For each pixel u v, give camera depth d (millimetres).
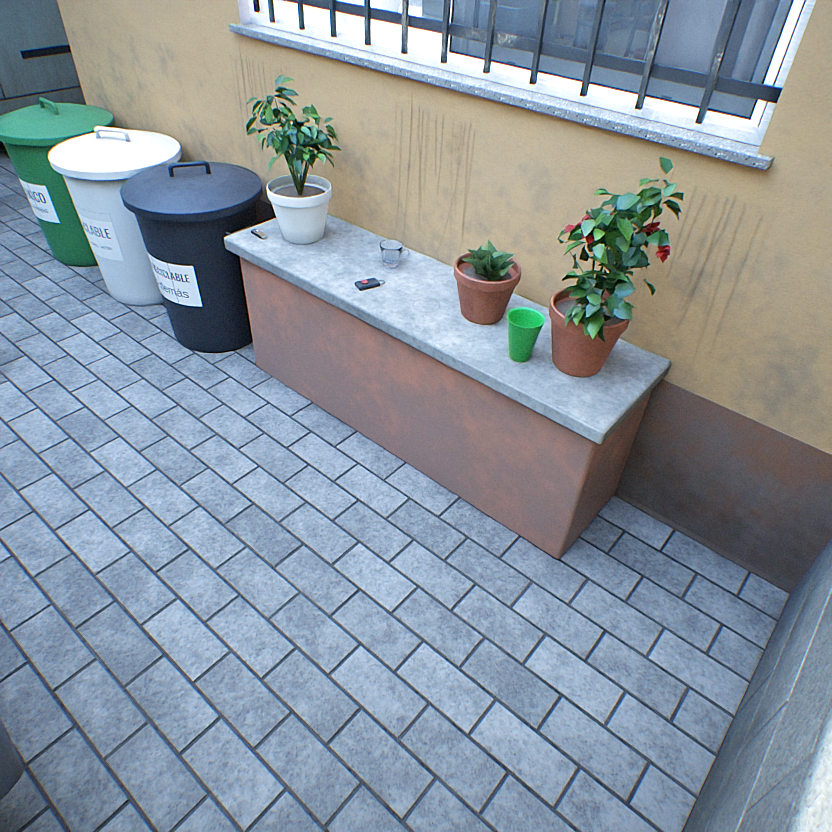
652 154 1267
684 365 1445
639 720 1301
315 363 1895
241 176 1998
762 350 1312
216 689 1314
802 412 1320
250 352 2223
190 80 2137
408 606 1481
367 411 1835
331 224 1932
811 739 713
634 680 1366
